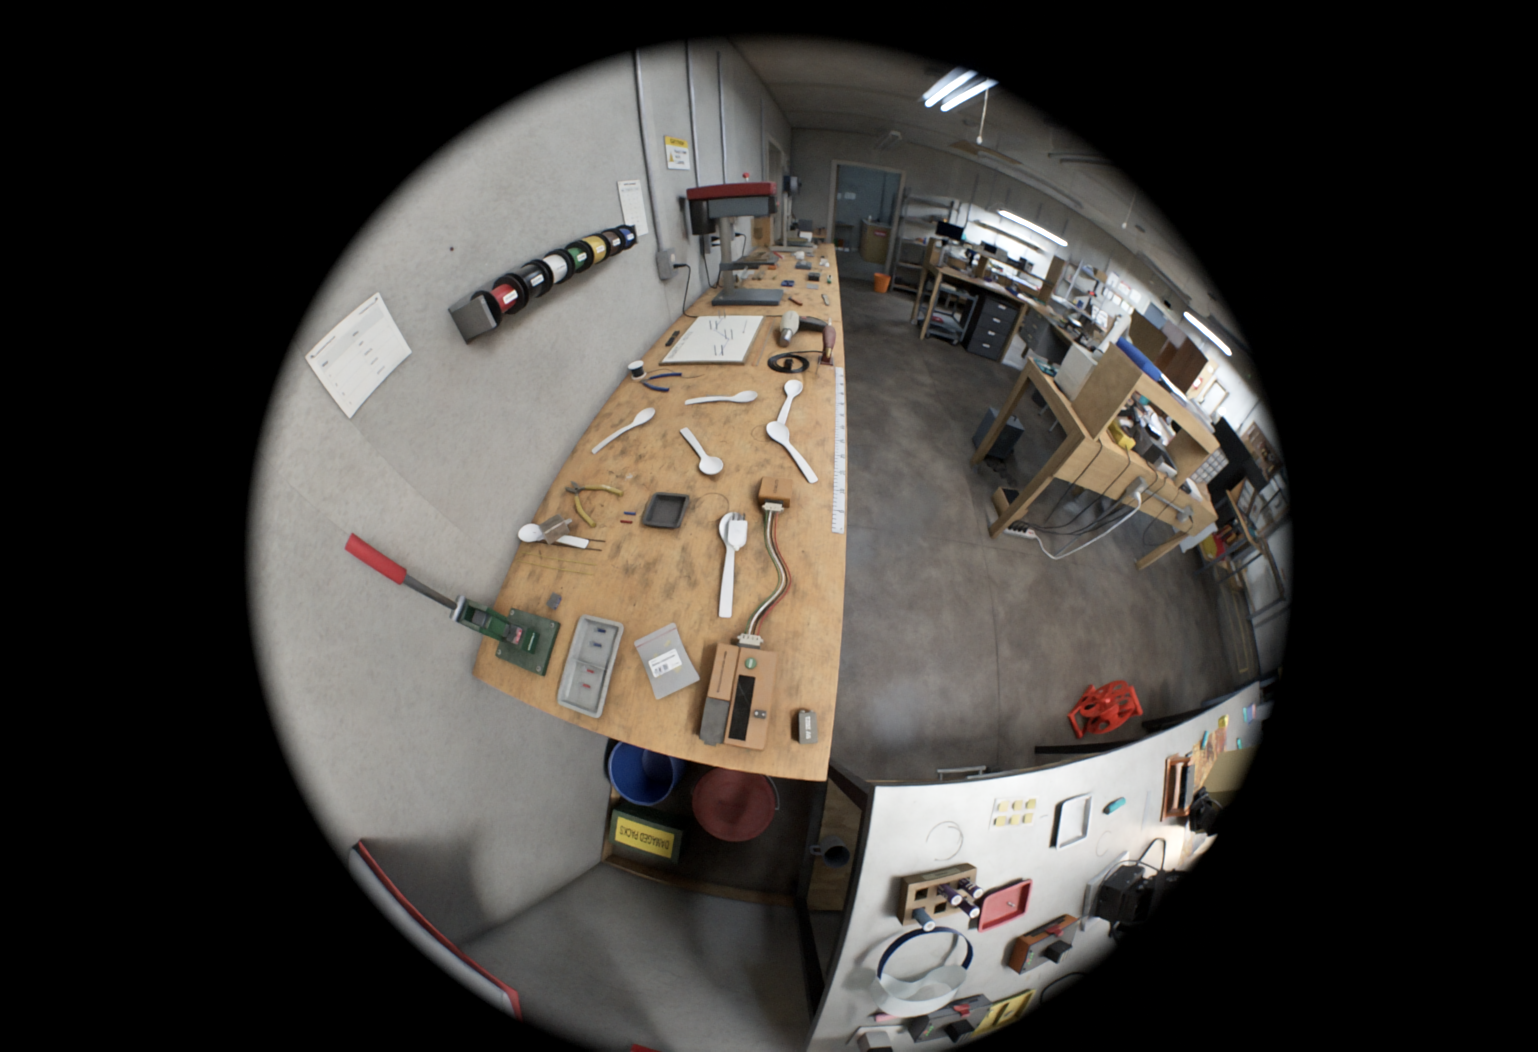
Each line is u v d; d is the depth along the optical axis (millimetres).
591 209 415
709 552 552
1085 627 1324
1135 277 1683
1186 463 678
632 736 407
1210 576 1400
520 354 444
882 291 3665
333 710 128
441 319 242
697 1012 212
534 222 303
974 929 220
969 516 1684
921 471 1842
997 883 261
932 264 2221
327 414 112
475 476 421
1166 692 1015
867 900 282
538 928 323
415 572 313
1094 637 1288
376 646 230
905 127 1223
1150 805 235
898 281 3675
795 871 898
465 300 265
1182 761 227
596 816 852
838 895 722
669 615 499
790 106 1107
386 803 165
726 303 1119
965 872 267
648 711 427
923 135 1314
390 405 214
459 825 303
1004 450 1832
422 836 206
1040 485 1171
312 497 116
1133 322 1574
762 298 1103
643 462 660
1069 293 2599
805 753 400
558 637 476
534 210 282
